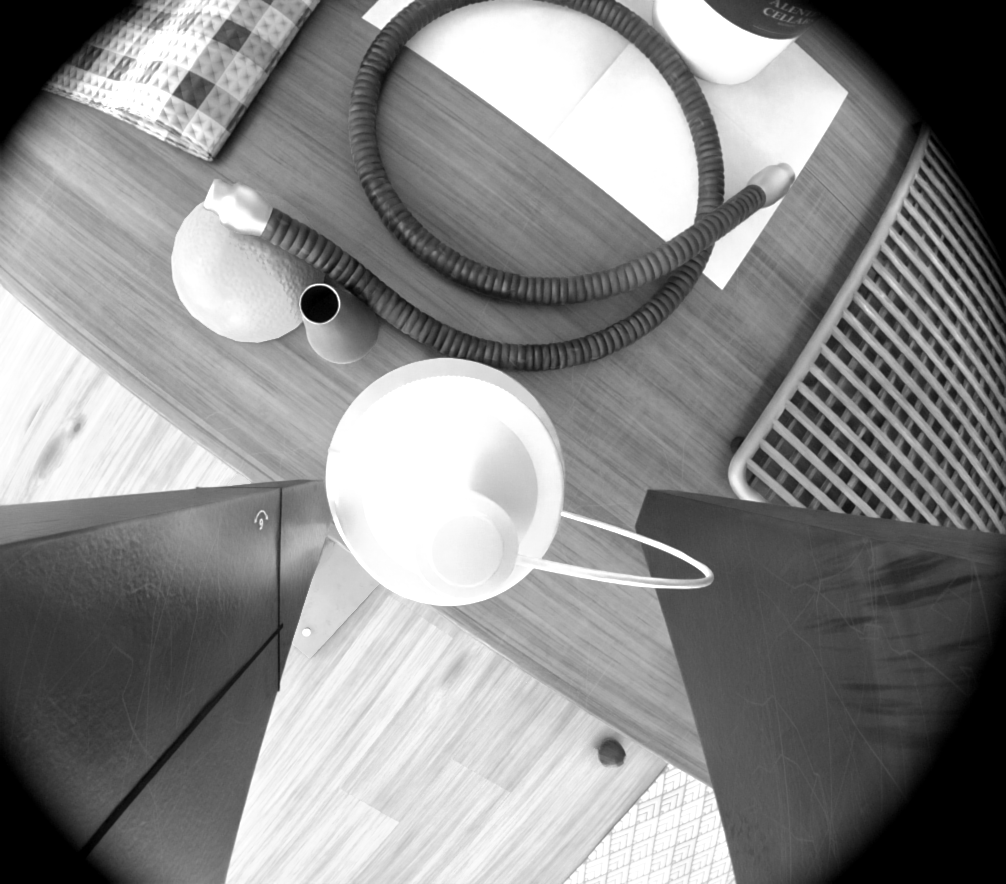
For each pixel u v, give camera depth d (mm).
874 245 240
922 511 252
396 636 1171
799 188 250
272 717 1159
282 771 1169
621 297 246
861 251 256
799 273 253
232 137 226
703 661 69
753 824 52
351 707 1172
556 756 1222
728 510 65
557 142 239
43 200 219
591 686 257
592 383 247
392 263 236
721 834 1277
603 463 250
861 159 253
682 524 79
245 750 61
